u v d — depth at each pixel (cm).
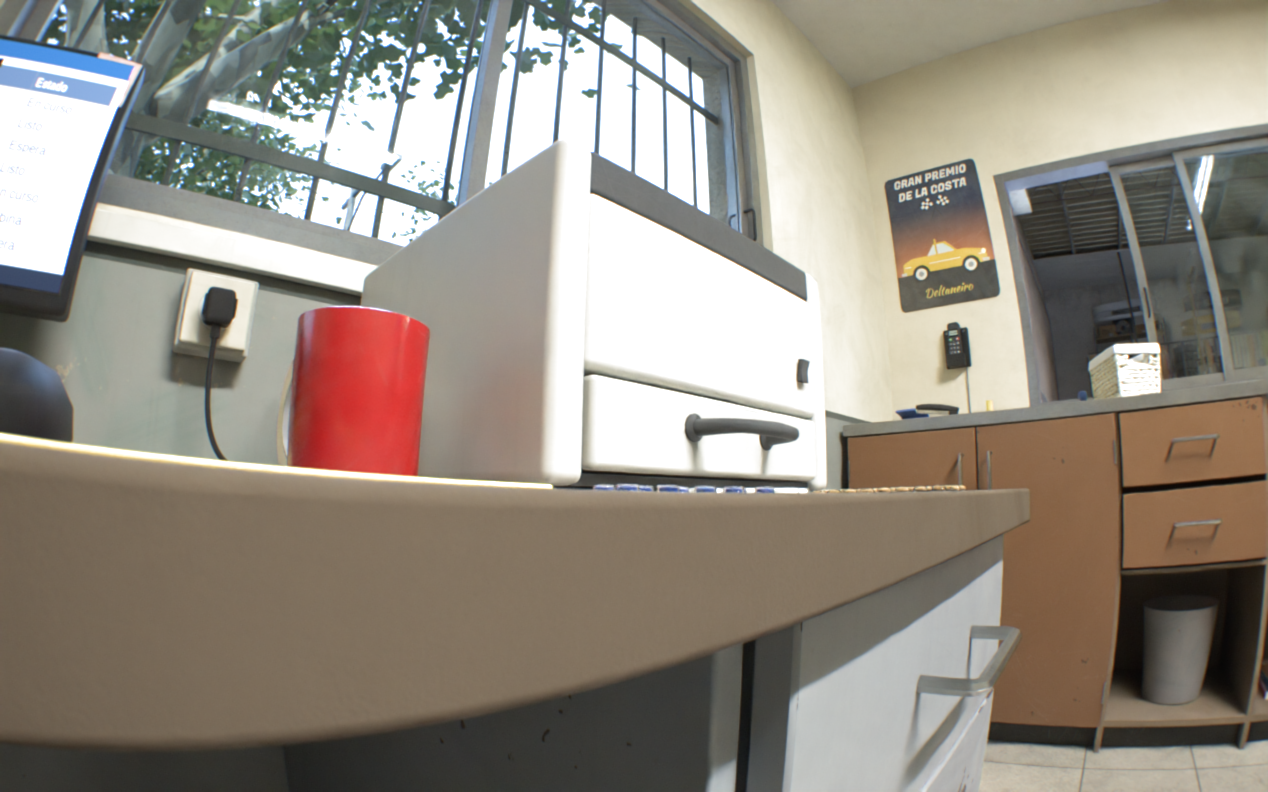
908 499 18.7
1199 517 97.2
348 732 5.6
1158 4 130.9
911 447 159.7
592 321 37.0
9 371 12.9
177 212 59.6
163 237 54.8
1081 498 122.2
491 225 41.5
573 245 36.4
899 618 23.8
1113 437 117.6
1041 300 1045.5
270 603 5.2
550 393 34.3
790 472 52.4
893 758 23.4
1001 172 189.6
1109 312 1015.1
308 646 5.4
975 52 195.7
